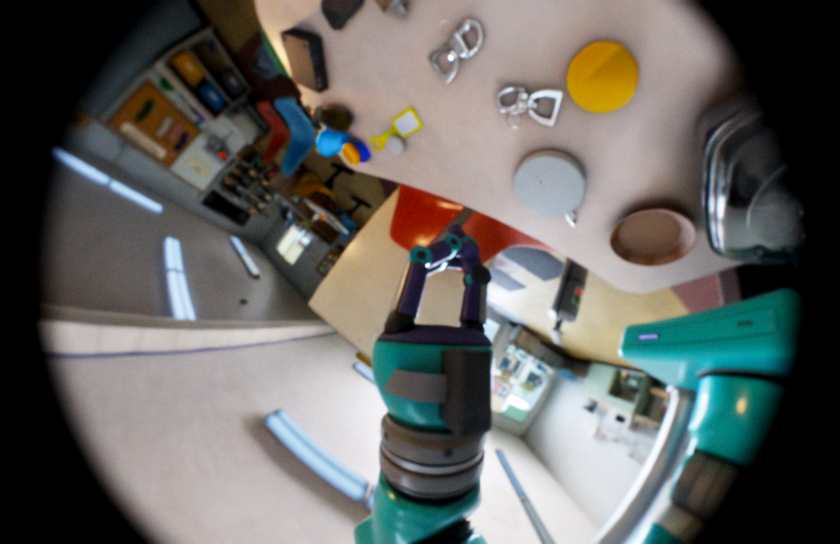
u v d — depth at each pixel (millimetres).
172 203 1887
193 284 1421
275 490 453
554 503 984
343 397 1999
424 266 95
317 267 4911
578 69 76
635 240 180
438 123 261
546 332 3183
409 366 65
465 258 124
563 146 171
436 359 66
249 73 831
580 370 3088
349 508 604
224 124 1164
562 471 1625
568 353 3491
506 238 805
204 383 715
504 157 253
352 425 1587
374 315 930
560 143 170
